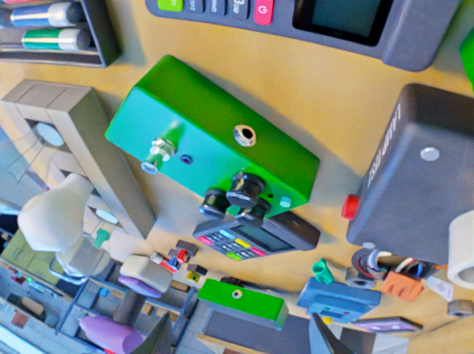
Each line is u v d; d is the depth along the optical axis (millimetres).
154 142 190
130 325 487
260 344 1741
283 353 1698
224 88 189
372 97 161
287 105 185
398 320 416
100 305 3998
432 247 183
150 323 3845
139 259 540
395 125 141
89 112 228
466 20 110
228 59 171
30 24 165
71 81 227
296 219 275
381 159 158
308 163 204
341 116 178
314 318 150
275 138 197
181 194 315
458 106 129
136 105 171
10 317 3815
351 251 302
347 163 207
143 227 359
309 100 177
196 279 485
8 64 233
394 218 172
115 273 4308
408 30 109
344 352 120
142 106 170
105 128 251
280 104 186
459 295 314
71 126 218
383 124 172
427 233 173
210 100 181
